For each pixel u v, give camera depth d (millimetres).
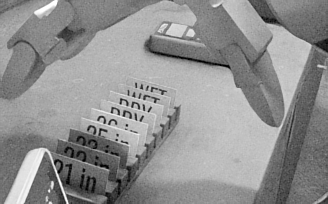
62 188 442
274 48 917
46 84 703
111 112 595
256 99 315
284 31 998
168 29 849
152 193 535
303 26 272
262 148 634
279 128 681
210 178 569
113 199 498
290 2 267
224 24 304
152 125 584
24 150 571
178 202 528
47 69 741
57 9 308
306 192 2012
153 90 648
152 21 955
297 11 268
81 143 536
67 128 618
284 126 722
